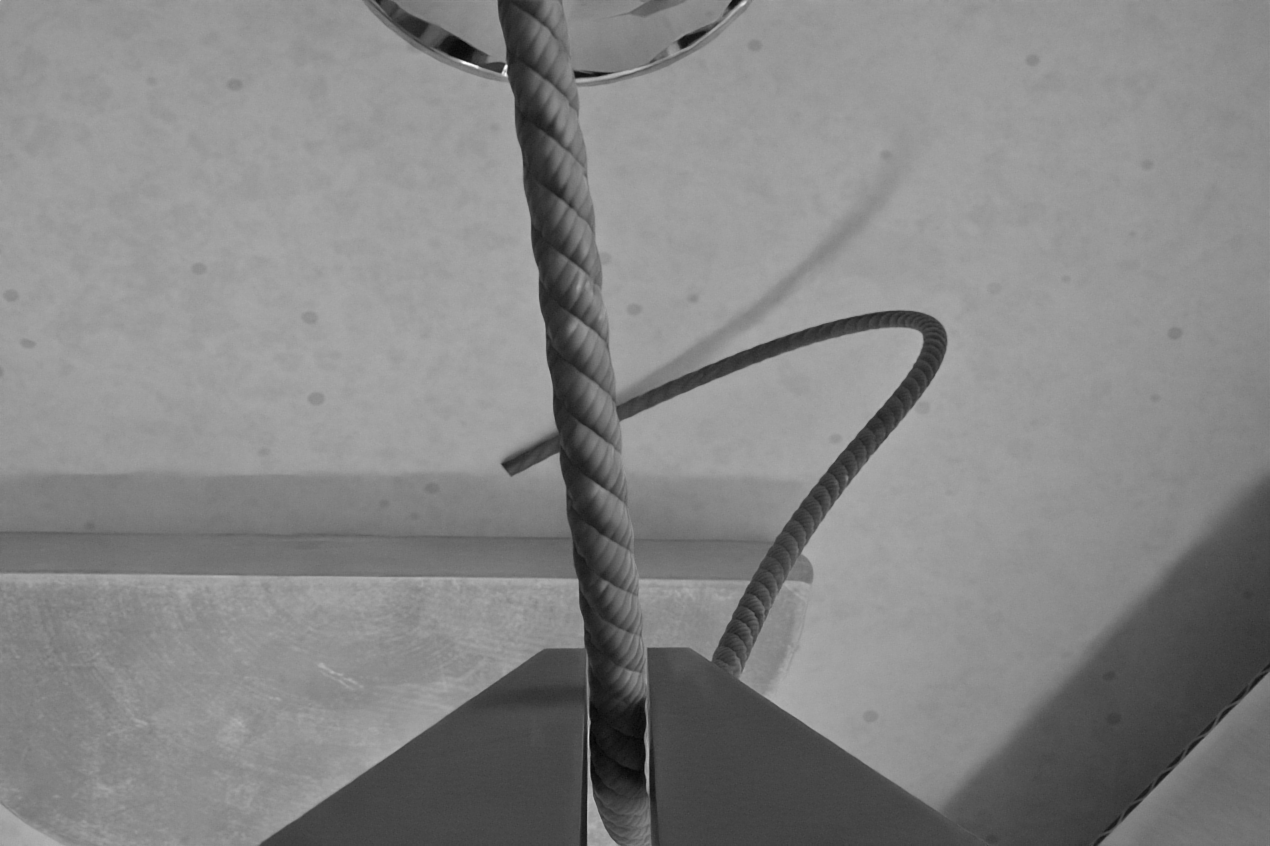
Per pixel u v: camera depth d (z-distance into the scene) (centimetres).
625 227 35.0
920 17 34.8
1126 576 36.9
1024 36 35.0
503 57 33.7
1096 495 36.6
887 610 36.7
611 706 11.9
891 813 10.1
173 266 34.5
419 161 34.5
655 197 35.0
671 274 35.2
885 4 34.7
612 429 10.9
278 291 34.7
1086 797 37.7
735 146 34.9
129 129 34.0
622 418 35.2
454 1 31.9
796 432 35.9
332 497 35.4
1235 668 37.4
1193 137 35.5
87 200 34.2
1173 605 37.1
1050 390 36.2
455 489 35.6
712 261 35.2
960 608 36.8
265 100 34.1
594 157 34.7
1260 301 36.2
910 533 36.4
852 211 35.3
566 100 10.5
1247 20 35.2
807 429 35.9
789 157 35.0
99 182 34.1
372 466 35.4
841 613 36.6
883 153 35.1
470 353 35.2
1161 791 32.9
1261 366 36.4
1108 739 37.5
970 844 9.7
